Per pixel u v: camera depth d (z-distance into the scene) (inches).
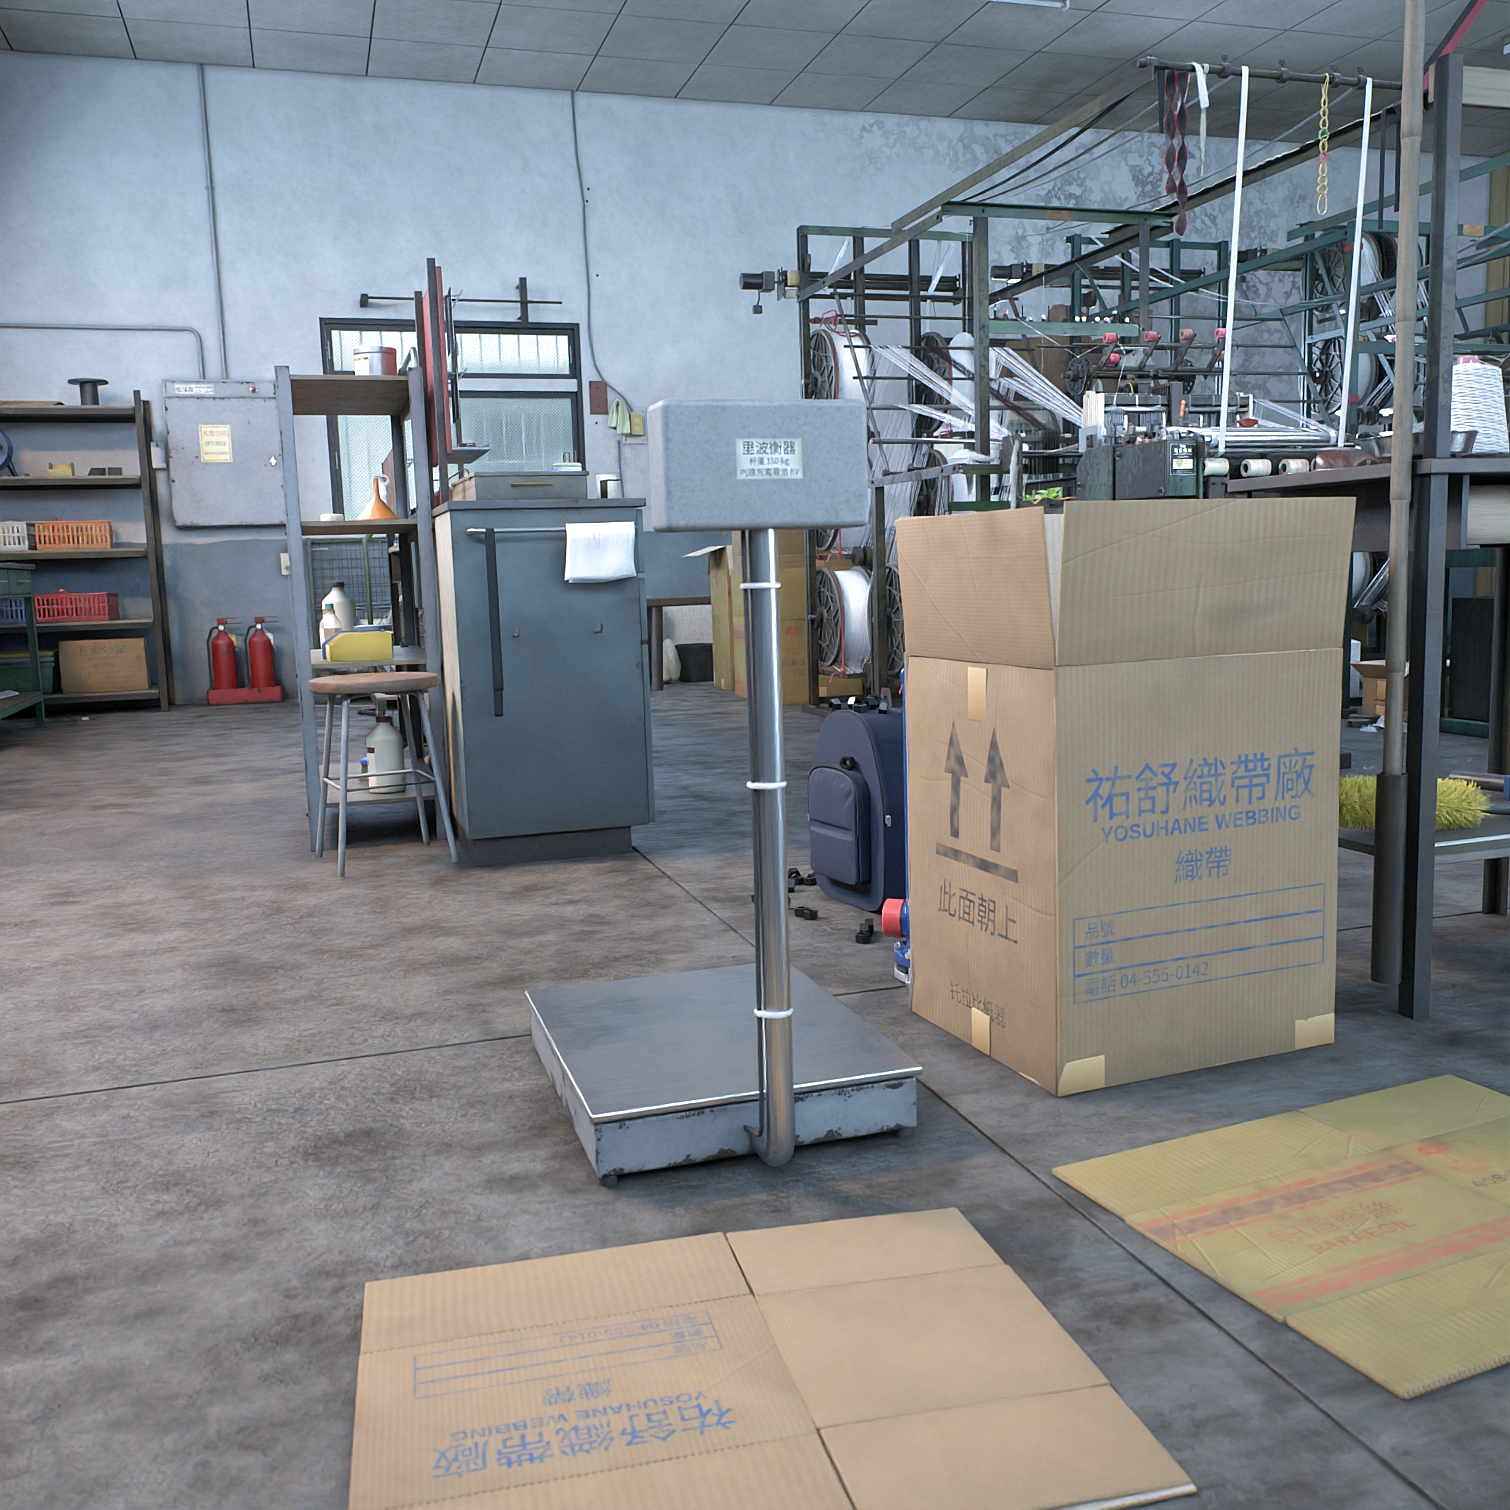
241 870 132.36
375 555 326.43
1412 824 79.40
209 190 305.98
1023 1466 41.32
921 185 356.08
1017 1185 60.81
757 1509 39.59
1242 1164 61.46
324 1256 56.37
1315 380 319.80
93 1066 79.55
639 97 332.23
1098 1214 57.90
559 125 327.46
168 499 311.60
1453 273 75.17
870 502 240.22
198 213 306.59
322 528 144.18
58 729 269.53
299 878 128.00
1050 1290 52.02
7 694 266.22
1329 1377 46.01
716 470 55.52
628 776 133.29
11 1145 68.62
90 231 300.67
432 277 129.62
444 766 143.46
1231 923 73.40
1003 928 74.20
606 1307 50.70
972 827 76.29
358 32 288.29
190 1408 46.27
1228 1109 68.37
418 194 319.86
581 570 126.40
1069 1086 70.64
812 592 255.95
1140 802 70.31
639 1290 51.82
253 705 308.56
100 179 300.07
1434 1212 56.49
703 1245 55.10
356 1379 47.65
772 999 59.70
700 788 172.95
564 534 128.71
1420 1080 71.31
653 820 134.70
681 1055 68.02
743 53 306.82
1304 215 391.08
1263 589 71.32
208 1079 76.89
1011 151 172.83
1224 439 155.93
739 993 77.61
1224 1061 74.33
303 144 311.32
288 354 315.55
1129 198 374.15
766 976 59.68
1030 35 301.26
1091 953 70.25
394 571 217.45
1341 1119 65.97
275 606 321.09
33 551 288.65
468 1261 55.59
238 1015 88.09
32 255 297.90
